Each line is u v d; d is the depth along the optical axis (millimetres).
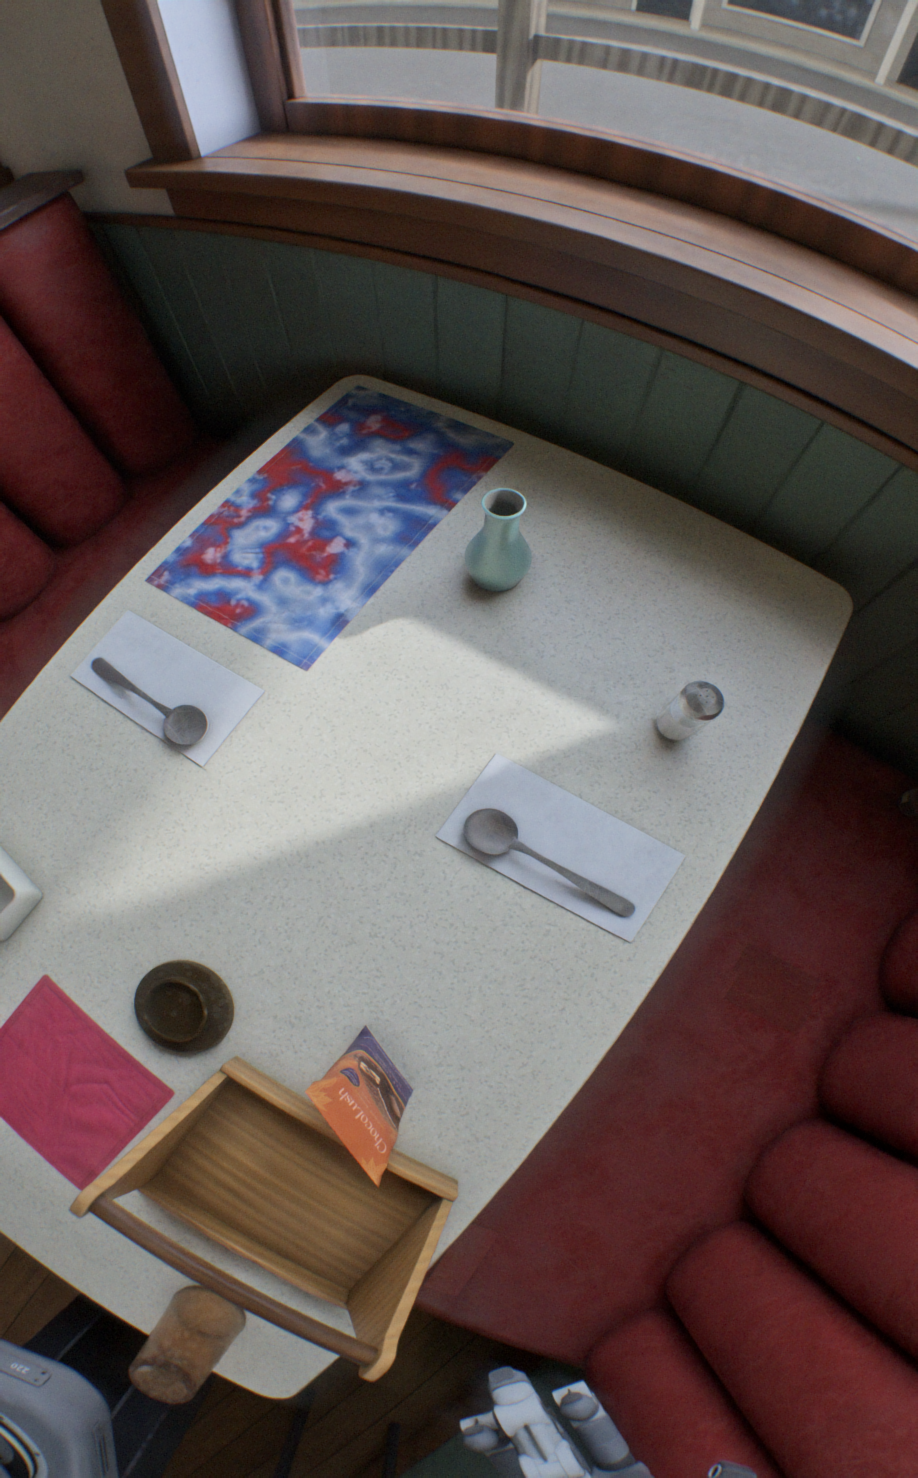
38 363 748
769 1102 721
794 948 790
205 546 651
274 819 559
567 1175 695
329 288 659
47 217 554
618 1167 698
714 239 413
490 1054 496
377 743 582
